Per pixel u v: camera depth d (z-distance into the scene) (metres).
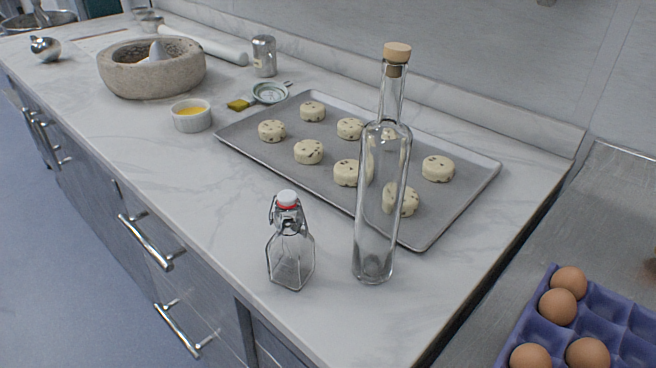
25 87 1.174
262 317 0.591
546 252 0.632
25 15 1.888
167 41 1.166
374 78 1.121
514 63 0.868
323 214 0.700
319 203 0.723
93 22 1.630
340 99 1.022
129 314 1.561
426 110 1.022
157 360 1.412
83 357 1.415
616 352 0.466
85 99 1.054
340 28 1.165
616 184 0.778
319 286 0.575
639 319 0.517
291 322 0.528
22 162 2.389
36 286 1.660
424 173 0.781
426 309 0.546
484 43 0.894
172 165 0.814
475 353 0.495
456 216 0.670
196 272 0.832
